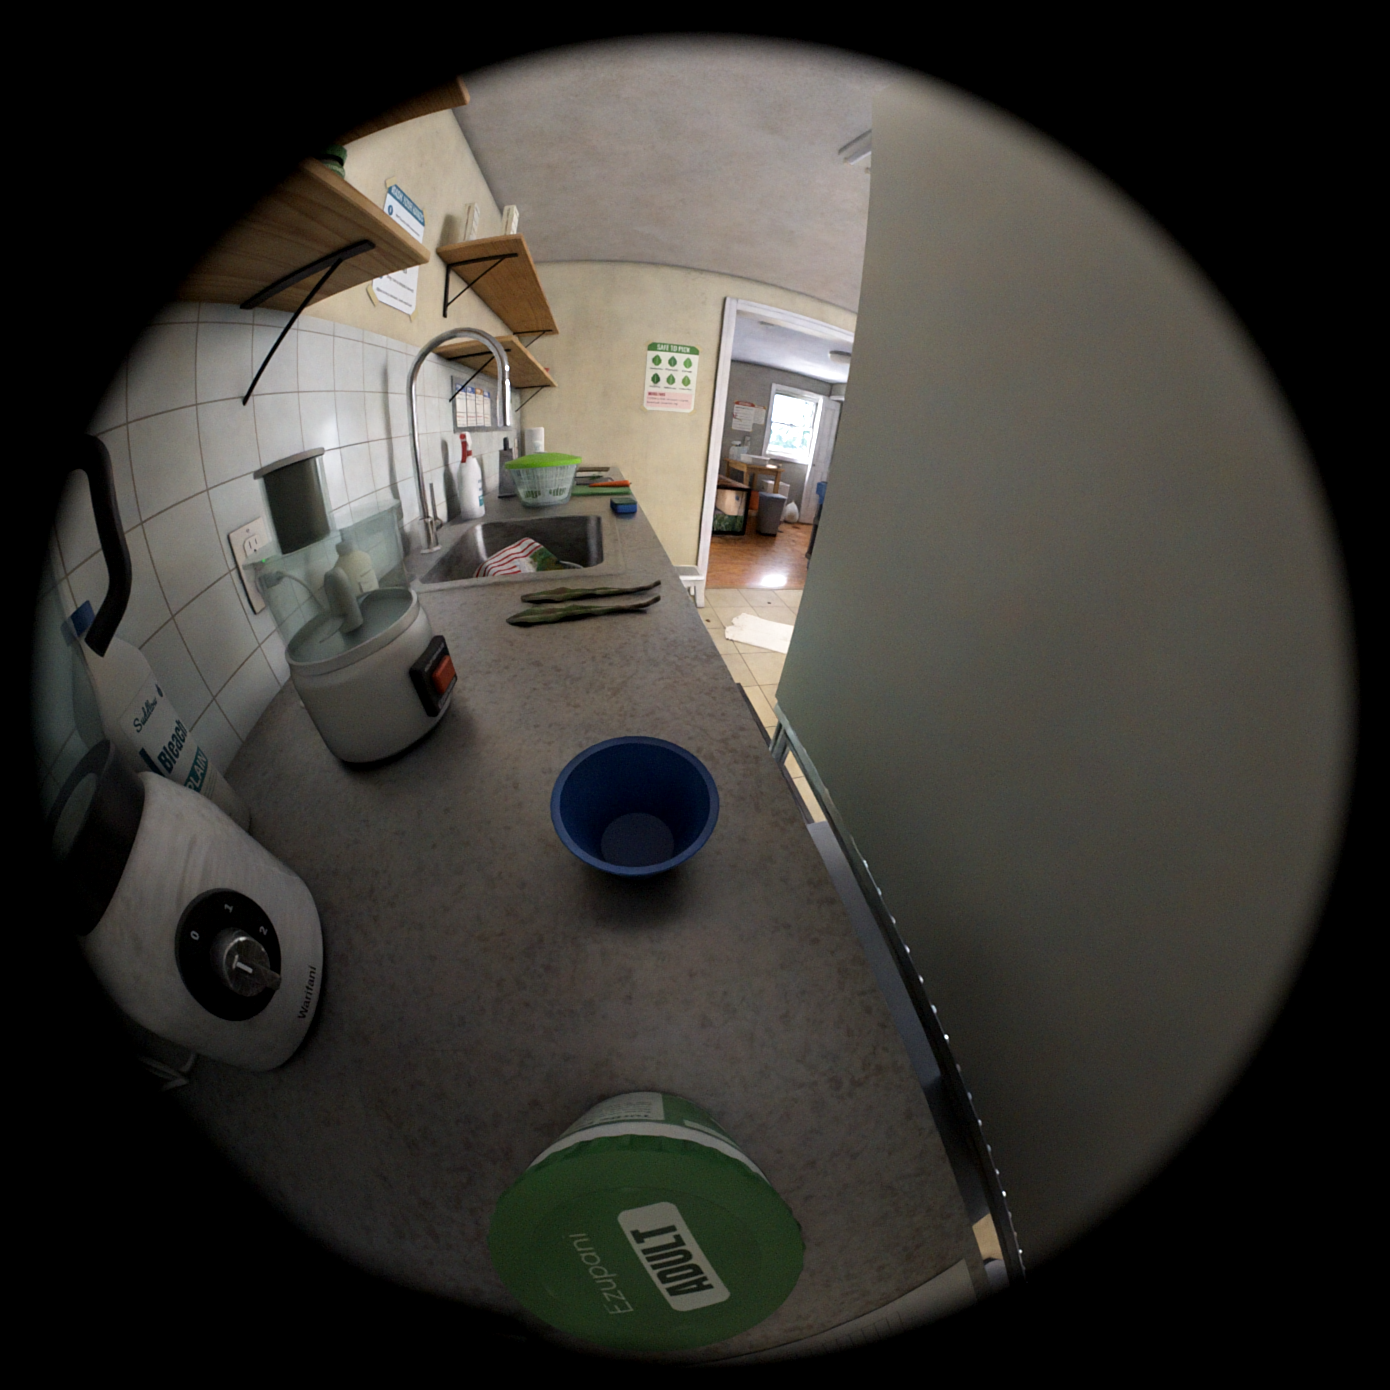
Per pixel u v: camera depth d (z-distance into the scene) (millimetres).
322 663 198
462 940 178
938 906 303
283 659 325
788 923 214
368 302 279
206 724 182
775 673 2047
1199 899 66
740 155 341
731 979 185
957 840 289
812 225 716
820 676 523
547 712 346
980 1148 138
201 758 133
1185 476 65
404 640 253
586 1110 116
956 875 285
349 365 313
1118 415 93
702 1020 165
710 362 1761
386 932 167
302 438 277
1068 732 184
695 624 503
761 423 4430
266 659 290
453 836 233
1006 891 227
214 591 186
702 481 2291
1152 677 119
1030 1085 131
